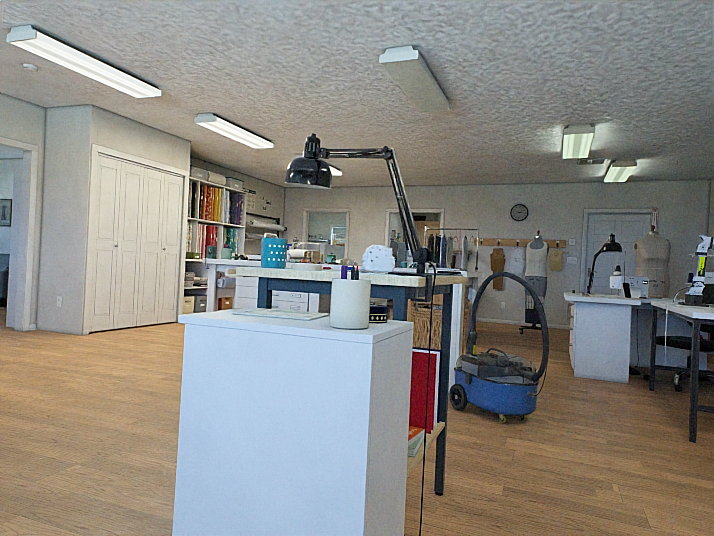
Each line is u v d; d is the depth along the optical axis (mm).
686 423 3321
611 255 8577
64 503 1863
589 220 8701
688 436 2969
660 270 6793
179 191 6932
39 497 1903
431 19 3298
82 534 1666
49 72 4683
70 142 5695
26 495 1916
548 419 3212
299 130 6174
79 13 3501
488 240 9233
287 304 4281
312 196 10642
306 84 4585
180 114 5770
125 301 6156
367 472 1028
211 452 1164
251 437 1125
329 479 1051
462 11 3183
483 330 7868
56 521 1741
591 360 4570
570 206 8745
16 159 9177
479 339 6798
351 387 1037
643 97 4555
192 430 1186
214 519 1157
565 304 8744
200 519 1171
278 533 1094
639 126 5412
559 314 8776
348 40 3656
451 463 2395
